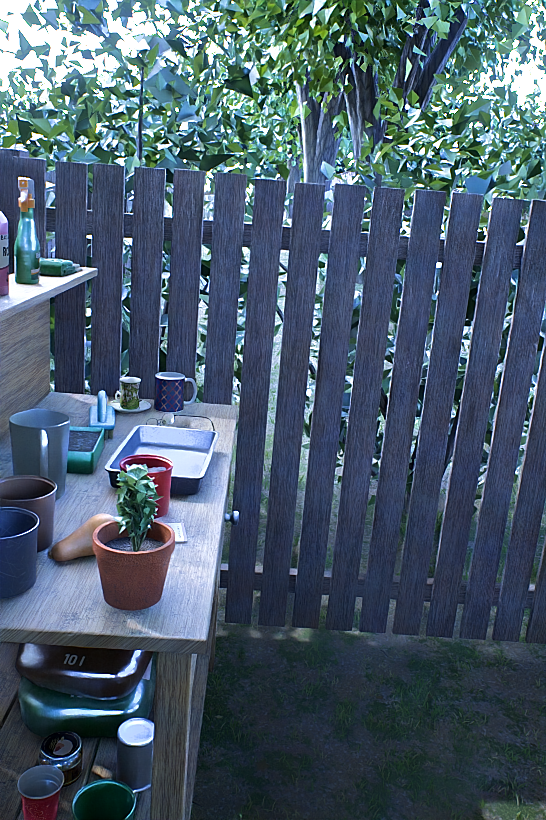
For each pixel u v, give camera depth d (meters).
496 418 2.348
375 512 2.431
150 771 1.483
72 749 1.478
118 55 2.870
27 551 1.097
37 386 2.017
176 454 1.731
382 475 2.396
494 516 2.437
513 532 2.453
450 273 2.223
